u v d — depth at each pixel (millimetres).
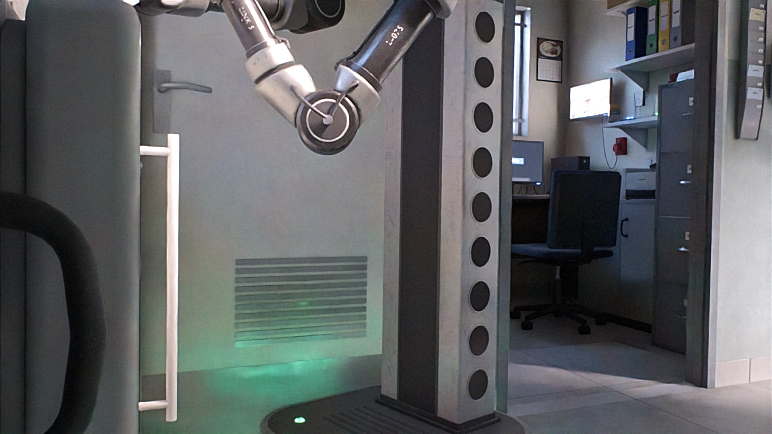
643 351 2979
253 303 1766
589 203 3292
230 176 1730
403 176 1356
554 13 4605
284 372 1805
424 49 1303
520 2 4487
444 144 1261
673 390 2372
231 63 1722
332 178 1846
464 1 1217
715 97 2369
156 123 1648
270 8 1264
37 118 289
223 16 1710
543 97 4589
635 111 3708
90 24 295
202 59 1692
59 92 291
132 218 309
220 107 1714
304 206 1815
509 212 2020
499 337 2019
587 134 4455
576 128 4567
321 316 1845
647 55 3553
